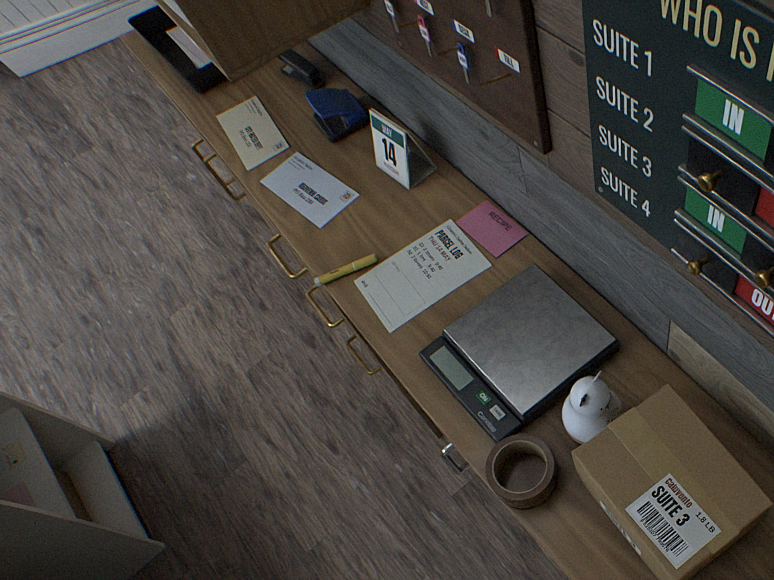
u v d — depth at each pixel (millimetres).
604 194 728
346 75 1227
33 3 2374
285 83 1215
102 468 1722
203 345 1965
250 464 1809
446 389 938
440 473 1798
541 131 726
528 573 1699
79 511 1636
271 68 1235
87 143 2339
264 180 1105
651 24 454
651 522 753
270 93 1204
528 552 1720
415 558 1712
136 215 2190
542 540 858
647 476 774
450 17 677
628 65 515
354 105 1126
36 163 2297
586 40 531
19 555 1334
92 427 1858
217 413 1872
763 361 742
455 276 1009
